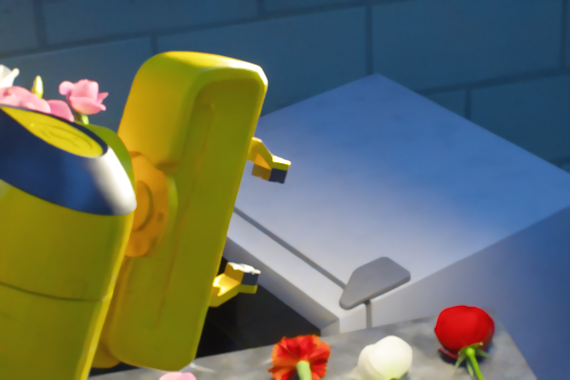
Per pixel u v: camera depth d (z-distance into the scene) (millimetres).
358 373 1485
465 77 2757
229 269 952
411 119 2113
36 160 683
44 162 683
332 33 2645
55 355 698
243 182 1978
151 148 862
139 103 876
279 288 1791
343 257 1803
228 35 2599
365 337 1580
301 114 2144
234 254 1862
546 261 1899
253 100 897
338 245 1828
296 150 2049
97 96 1280
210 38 2594
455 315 1510
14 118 704
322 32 2640
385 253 1806
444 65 2734
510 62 2764
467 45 2724
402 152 2028
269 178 936
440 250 1805
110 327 870
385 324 1747
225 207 904
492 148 2026
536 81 2799
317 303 1724
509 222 1854
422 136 2066
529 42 2753
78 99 1249
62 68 2554
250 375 1531
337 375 1523
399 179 1964
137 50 2572
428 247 1813
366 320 1742
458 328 1503
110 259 706
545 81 2803
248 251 1827
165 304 891
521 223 1850
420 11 2667
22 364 691
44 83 2560
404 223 1865
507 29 2728
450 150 2026
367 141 2061
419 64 2720
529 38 2749
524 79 2791
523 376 1504
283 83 2672
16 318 684
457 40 2714
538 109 2831
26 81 2549
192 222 889
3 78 1296
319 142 2066
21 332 686
